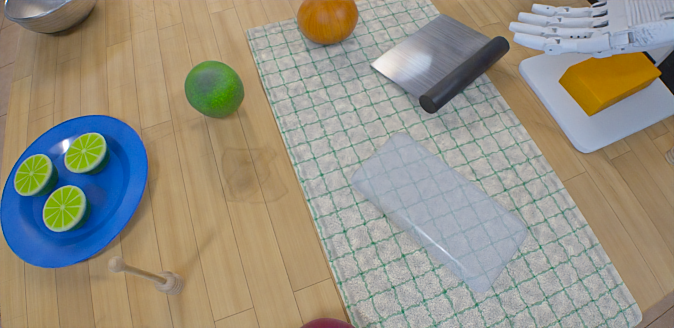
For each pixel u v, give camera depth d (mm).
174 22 515
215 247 364
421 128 422
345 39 488
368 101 440
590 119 420
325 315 334
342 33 447
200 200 388
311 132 421
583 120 420
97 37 507
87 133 391
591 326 318
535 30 356
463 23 508
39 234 361
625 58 428
